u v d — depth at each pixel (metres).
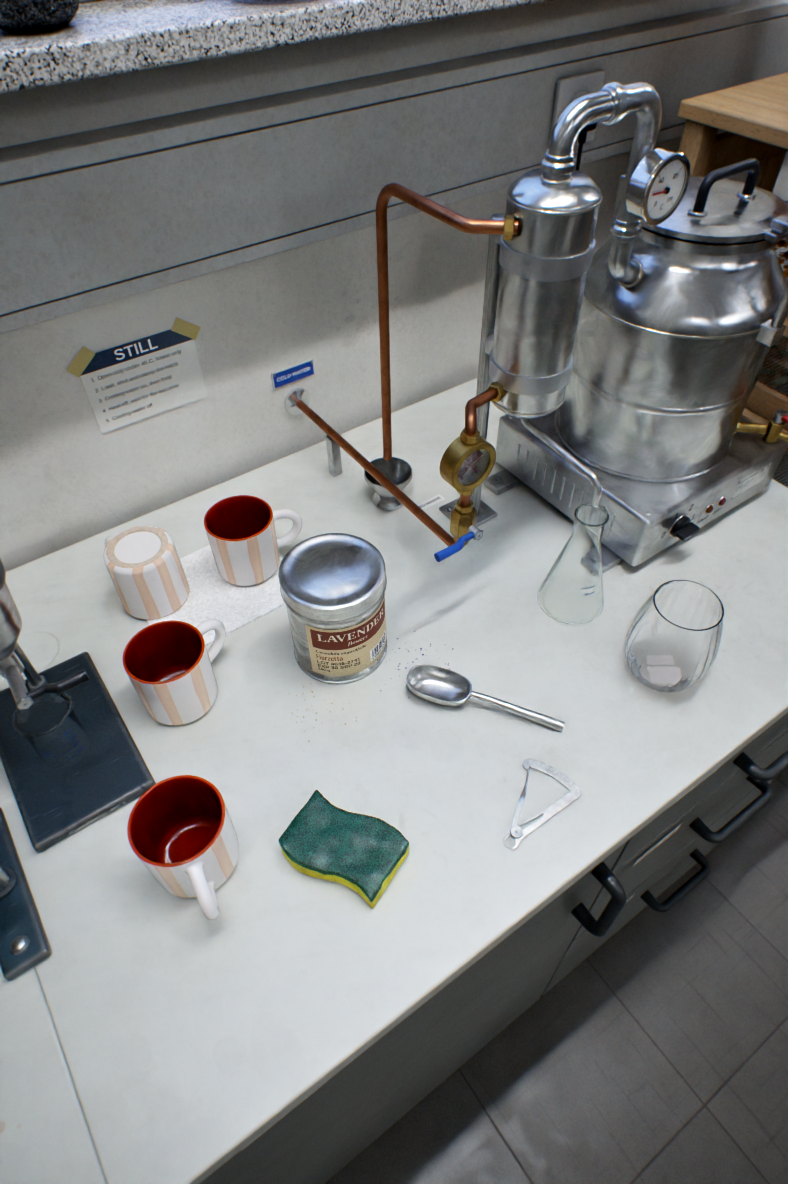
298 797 0.733
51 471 0.927
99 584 0.936
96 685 0.813
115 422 0.935
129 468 0.990
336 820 0.688
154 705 0.757
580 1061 1.339
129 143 0.713
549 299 0.675
